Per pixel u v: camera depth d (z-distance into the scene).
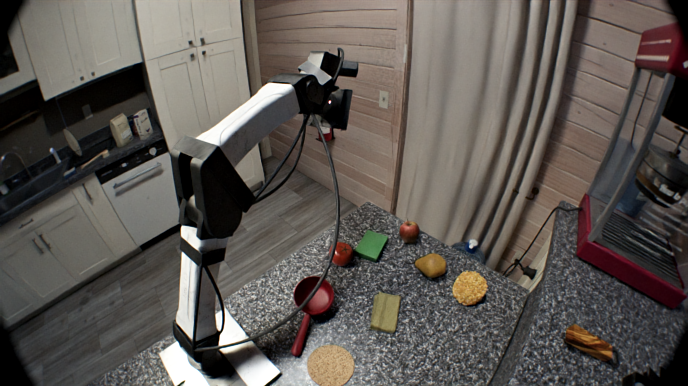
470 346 0.468
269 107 0.371
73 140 1.241
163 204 1.748
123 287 1.438
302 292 0.588
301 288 0.585
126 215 1.515
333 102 0.538
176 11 1.223
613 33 0.546
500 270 1.468
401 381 0.421
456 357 0.452
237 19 1.567
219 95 1.766
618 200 0.305
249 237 1.974
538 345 0.283
